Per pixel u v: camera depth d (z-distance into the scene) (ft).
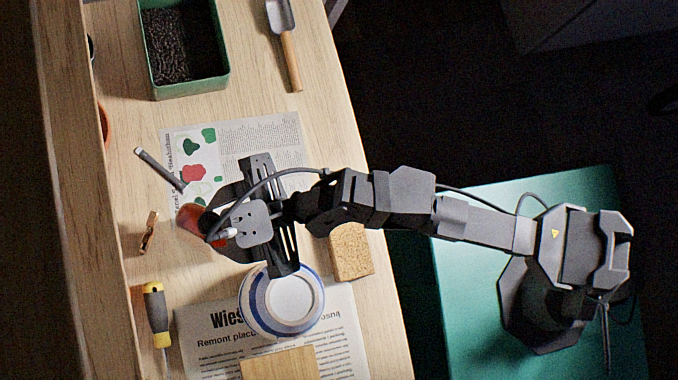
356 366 3.170
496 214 2.254
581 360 3.223
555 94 6.681
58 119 1.617
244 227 2.227
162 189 3.429
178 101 3.572
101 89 3.583
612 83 6.743
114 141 3.499
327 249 3.353
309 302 2.880
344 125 3.554
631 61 6.842
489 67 6.750
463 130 6.527
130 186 3.430
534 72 6.752
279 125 3.543
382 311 3.260
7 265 0.553
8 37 0.616
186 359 3.172
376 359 3.185
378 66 6.713
